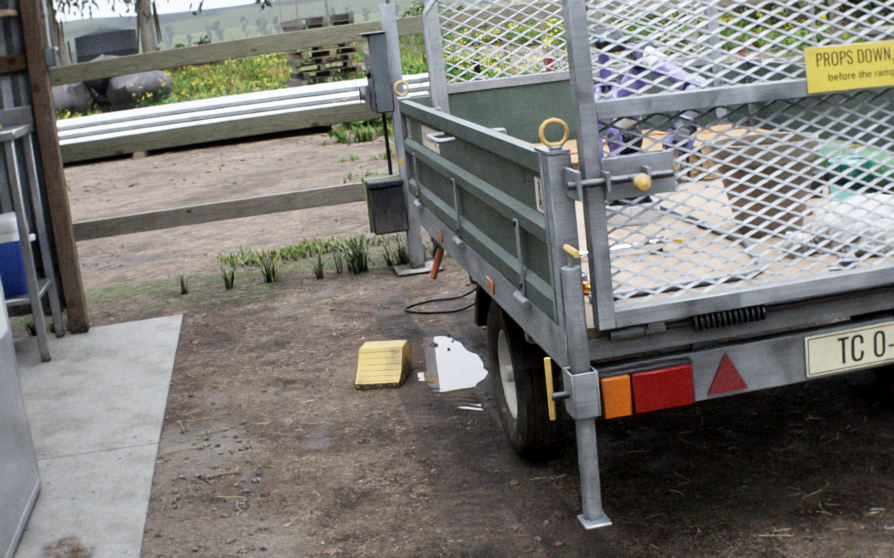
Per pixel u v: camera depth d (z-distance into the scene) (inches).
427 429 131.33
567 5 76.70
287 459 126.63
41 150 187.68
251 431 136.99
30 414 151.56
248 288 215.57
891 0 81.72
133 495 119.71
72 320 193.76
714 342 85.95
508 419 121.69
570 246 80.19
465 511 108.36
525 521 104.73
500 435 126.90
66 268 191.99
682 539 97.00
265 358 167.53
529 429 113.88
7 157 171.18
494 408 135.59
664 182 79.90
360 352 150.83
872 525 94.26
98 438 139.10
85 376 167.37
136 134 212.06
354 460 124.17
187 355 173.77
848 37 676.06
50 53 184.92
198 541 107.44
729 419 123.03
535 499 109.16
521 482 113.64
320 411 141.54
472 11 218.05
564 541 99.66
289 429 136.37
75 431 142.62
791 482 105.21
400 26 216.40
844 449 110.80
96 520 113.87
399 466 121.09
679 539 97.07
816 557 90.22
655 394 83.62
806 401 125.14
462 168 116.76
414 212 154.21
